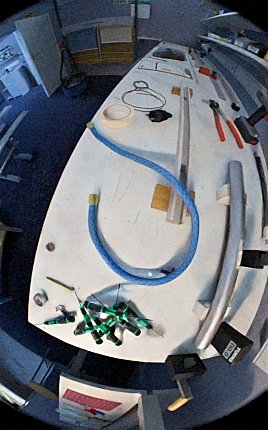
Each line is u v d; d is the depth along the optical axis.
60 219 0.275
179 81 0.416
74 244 0.263
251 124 0.278
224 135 0.330
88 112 1.521
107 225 0.271
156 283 0.223
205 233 0.263
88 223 0.257
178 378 0.116
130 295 0.238
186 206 0.228
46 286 0.241
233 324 0.201
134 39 0.921
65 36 0.748
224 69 0.492
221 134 0.309
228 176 0.294
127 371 0.781
